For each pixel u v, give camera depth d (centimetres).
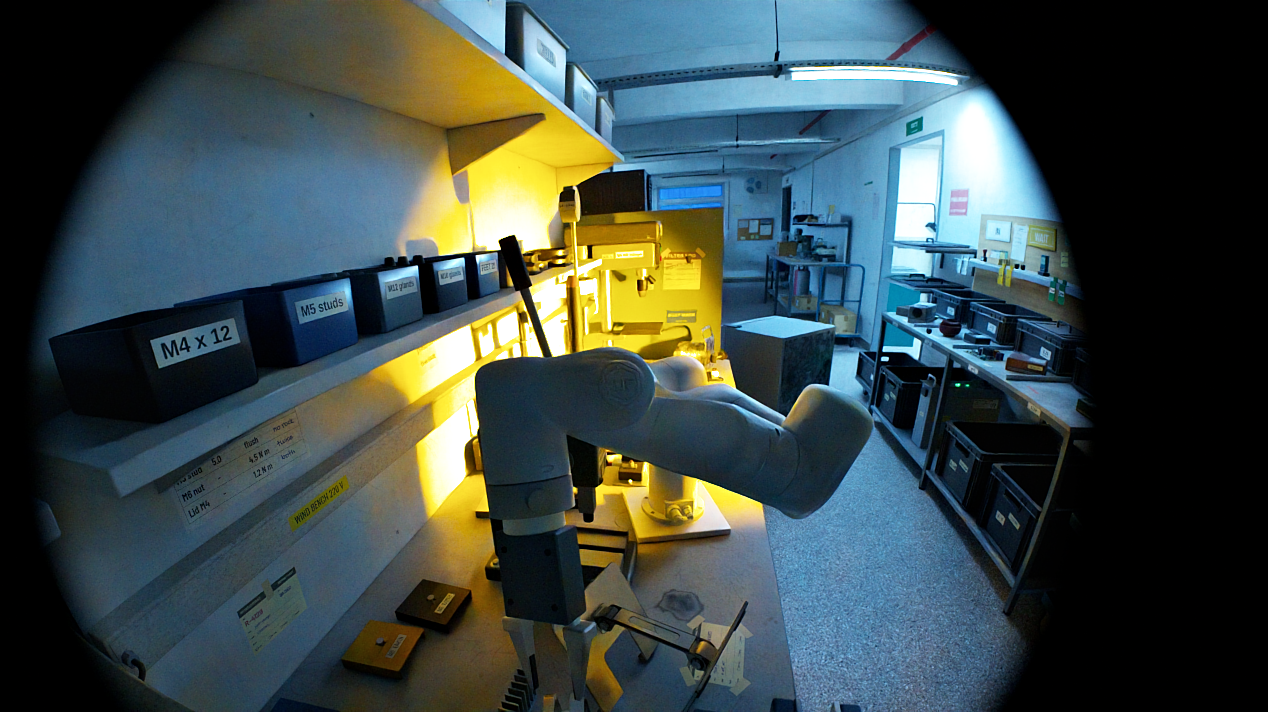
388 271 53.7
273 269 59.6
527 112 92.5
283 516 57.8
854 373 439.1
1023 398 158.1
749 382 269.1
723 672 59.5
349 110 70.9
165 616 42.1
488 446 38.3
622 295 200.7
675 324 199.2
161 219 44.3
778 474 45.3
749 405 70.8
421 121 91.0
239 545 51.4
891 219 446.8
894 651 153.3
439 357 102.3
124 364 28.3
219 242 51.5
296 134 61.1
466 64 62.0
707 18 345.6
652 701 56.7
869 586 184.9
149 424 30.1
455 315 63.0
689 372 80.9
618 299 201.8
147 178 42.0
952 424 219.6
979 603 165.4
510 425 37.2
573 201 100.4
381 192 80.6
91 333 28.5
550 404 37.6
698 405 48.8
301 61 52.2
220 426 30.6
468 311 66.2
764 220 1064.7
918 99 349.2
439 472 103.8
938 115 318.4
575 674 38.2
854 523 225.8
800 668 153.4
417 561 86.6
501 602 75.3
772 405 257.7
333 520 72.4
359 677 62.5
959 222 307.2
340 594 73.8
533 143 127.0
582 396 37.9
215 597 48.0
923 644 153.5
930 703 131.2
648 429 50.5
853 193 546.8
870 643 158.4
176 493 47.5
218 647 51.9
